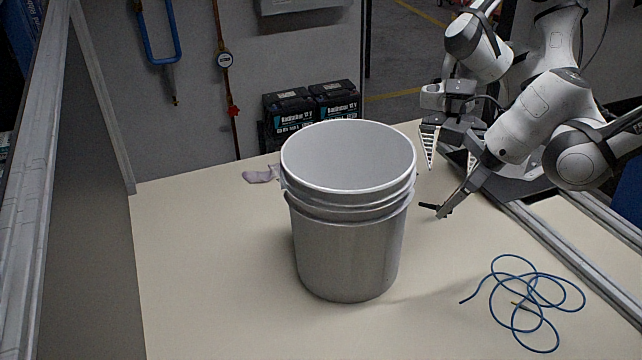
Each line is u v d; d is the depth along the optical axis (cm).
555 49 128.3
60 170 69.5
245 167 167.7
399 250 117.8
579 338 108.5
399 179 99.3
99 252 83.2
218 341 110.2
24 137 52.6
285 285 123.4
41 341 44.3
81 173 85.1
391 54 479.4
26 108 58.4
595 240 134.0
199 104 249.8
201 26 229.2
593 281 118.6
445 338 109.4
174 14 222.0
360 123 120.3
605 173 74.3
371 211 100.8
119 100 234.1
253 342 109.7
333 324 113.2
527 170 150.5
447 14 578.9
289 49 251.3
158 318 115.9
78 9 125.1
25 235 39.5
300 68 259.3
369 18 403.3
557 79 80.1
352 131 121.9
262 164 169.0
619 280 122.1
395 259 117.1
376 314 115.3
